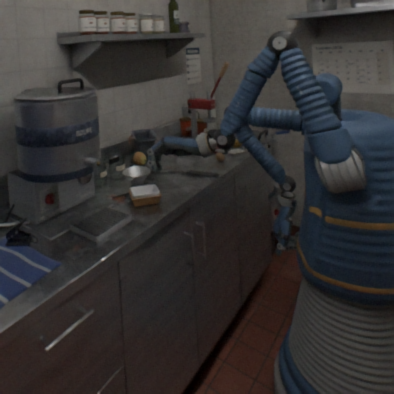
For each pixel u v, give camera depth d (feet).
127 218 4.104
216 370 5.205
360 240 3.651
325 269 3.876
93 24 5.420
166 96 7.982
